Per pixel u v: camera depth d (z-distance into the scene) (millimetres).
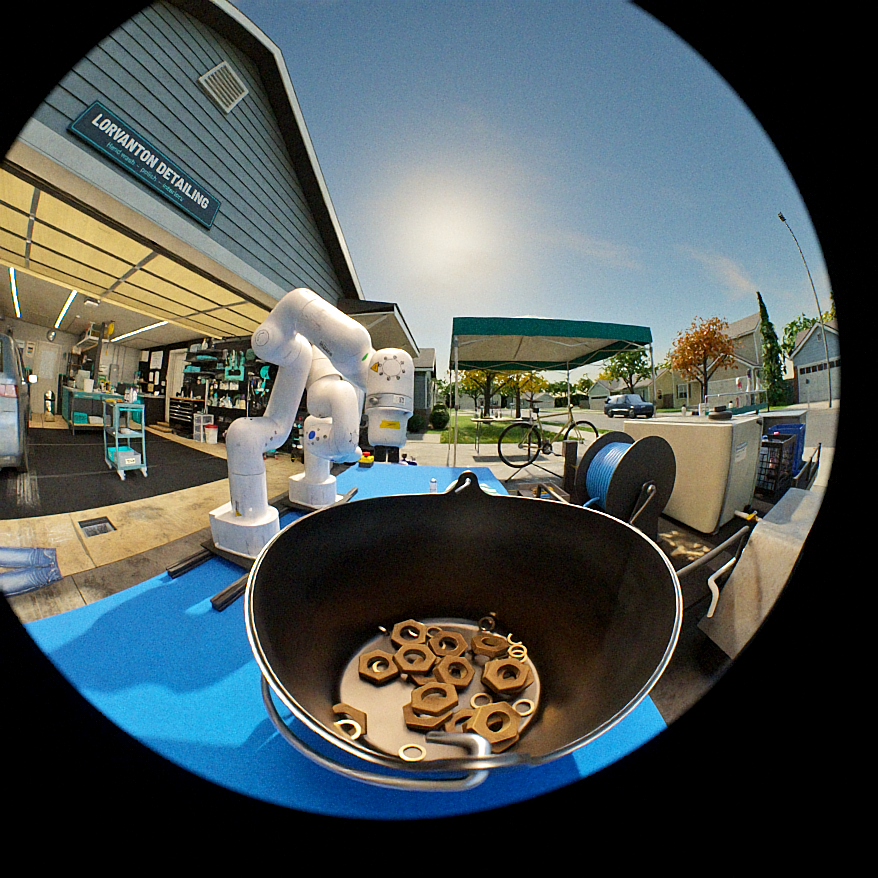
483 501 309
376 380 390
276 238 2320
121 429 1855
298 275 2835
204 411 4624
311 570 199
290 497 715
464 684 127
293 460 3963
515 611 219
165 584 215
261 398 4664
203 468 2791
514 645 179
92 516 780
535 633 175
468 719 73
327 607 197
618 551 140
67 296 1681
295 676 77
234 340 4512
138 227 904
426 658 171
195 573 282
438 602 274
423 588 281
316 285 3314
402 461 2818
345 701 111
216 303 2716
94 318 2847
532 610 201
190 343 5373
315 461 715
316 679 109
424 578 286
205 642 142
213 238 1501
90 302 1945
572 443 1205
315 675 113
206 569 306
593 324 2601
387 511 302
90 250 963
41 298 1263
